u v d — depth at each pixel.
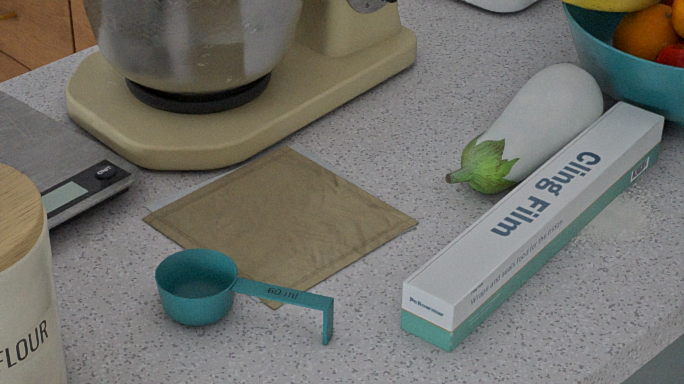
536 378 0.985
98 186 1.138
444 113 1.288
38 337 0.883
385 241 1.116
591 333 1.028
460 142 1.247
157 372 0.985
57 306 0.915
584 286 1.075
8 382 0.876
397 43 1.338
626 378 1.044
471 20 1.446
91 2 1.169
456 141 1.248
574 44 1.291
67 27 2.201
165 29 1.137
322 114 1.266
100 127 1.215
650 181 1.198
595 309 1.051
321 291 1.065
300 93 1.256
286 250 1.104
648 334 1.037
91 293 1.058
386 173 1.203
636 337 1.026
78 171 1.157
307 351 1.006
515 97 1.199
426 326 1.009
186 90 1.186
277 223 1.135
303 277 1.075
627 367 1.035
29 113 1.234
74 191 1.131
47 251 0.878
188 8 1.124
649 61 1.179
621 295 1.066
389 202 1.166
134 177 1.151
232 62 1.169
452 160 1.222
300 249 1.105
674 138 1.258
